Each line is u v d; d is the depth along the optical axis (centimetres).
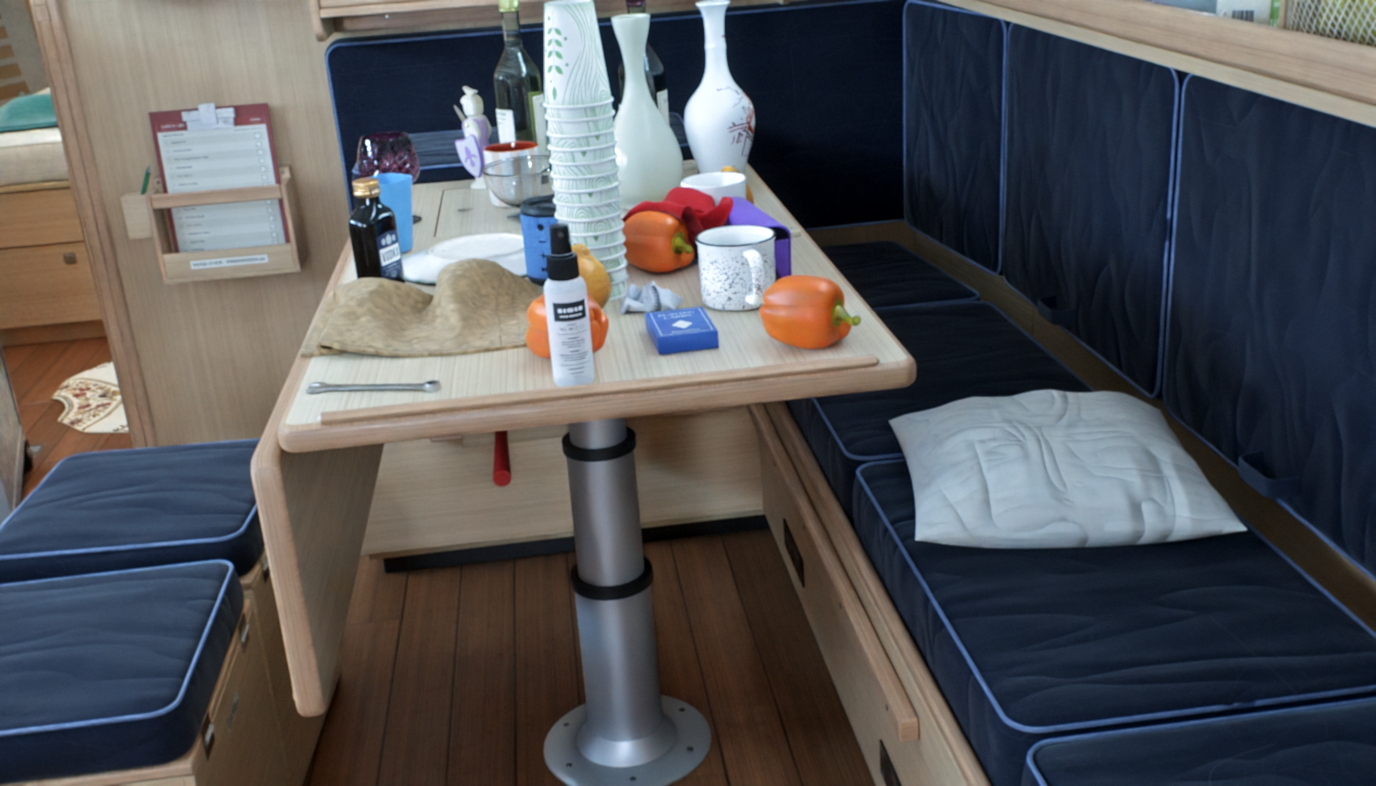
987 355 222.1
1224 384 170.5
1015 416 171.6
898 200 294.7
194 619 161.0
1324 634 140.5
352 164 278.7
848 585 182.9
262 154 279.4
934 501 159.8
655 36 276.6
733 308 154.5
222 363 297.8
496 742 208.8
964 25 250.7
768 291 140.6
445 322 153.5
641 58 199.3
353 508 173.6
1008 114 238.0
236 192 274.9
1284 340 155.0
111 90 275.7
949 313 243.9
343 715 218.7
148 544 181.3
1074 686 134.9
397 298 158.6
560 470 255.1
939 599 153.2
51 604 165.5
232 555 182.4
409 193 187.4
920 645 158.6
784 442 228.0
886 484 180.9
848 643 191.3
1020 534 156.1
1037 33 221.7
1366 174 137.5
